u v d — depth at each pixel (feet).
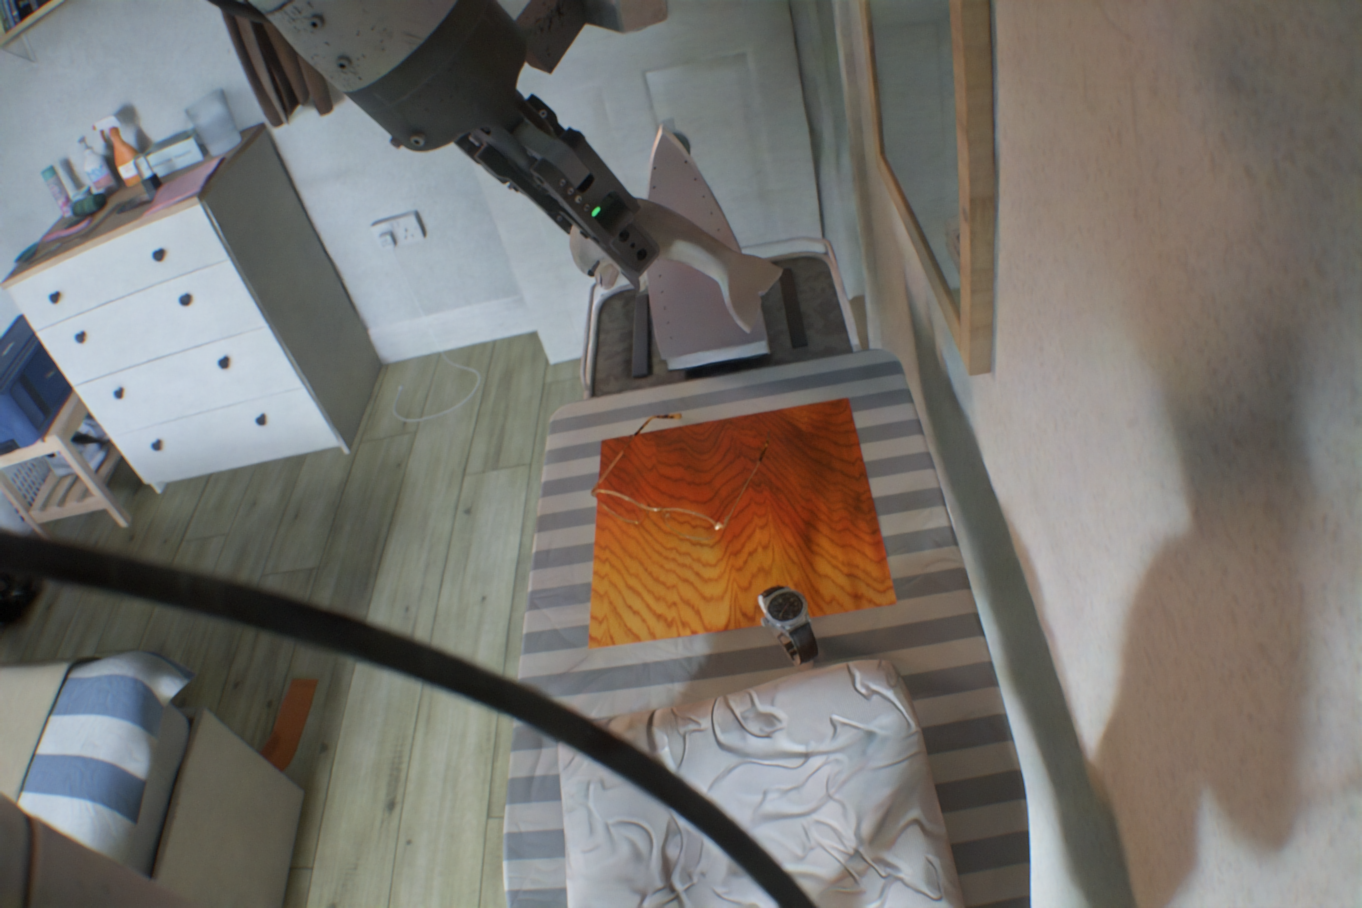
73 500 7.654
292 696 5.953
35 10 5.167
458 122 1.086
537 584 2.473
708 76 6.352
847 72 3.609
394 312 8.520
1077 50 1.211
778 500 2.517
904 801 1.640
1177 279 1.065
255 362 7.019
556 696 2.189
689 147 2.632
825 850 1.644
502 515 6.901
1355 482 0.717
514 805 1.984
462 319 8.569
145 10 5.967
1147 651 1.386
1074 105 1.288
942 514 2.360
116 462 7.993
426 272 8.210
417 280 8.268
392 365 8.845
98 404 7.220
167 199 5.918
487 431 7.708
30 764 3.695
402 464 7.629
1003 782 1.788
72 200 6.704
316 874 4.894
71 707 3.957
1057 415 1.743
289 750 5.609
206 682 6.214
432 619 6.262
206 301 6.530
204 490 8.034
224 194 6.235
